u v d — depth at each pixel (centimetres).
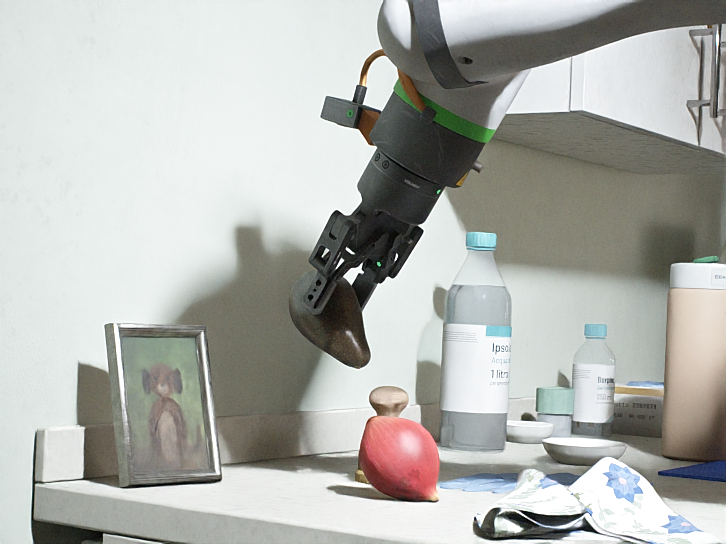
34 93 133.3
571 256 226.1
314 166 169.6
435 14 119.1
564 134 195.8
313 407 170.6
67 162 137.0
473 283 201.1
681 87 197.6
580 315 229.3
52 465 134.1
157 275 147.8
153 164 146.9
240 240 158.7
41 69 134.0
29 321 133.5
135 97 144.4
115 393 133.9
